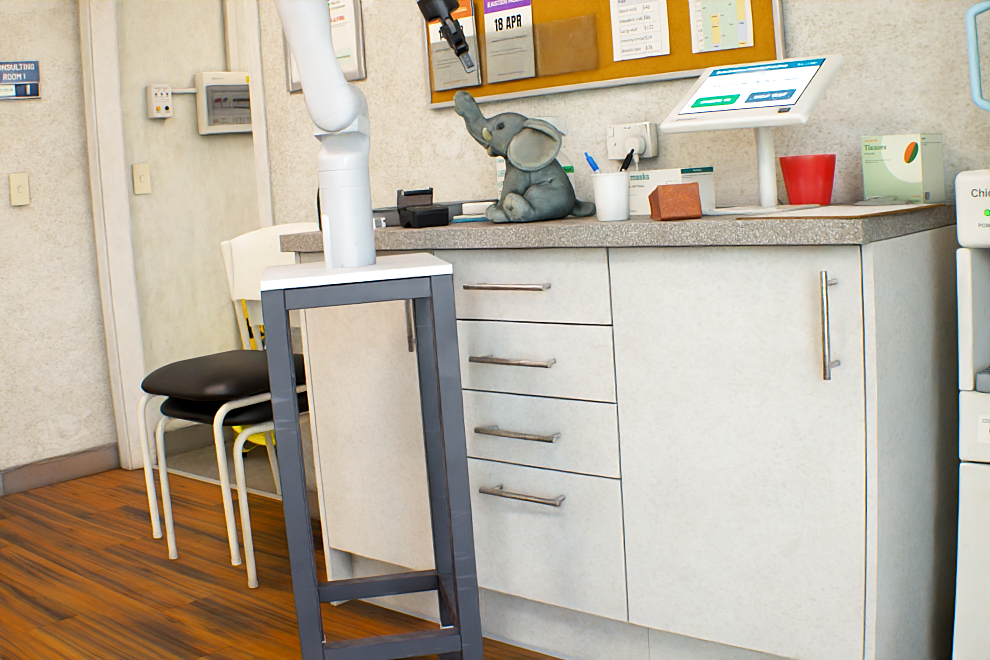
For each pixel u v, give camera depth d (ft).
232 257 10.790
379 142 10.010
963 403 5.645
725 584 6.374
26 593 9.397
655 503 6.637
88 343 13.739
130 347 13.834
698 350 6.297
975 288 5.595
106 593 9.373
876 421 5.619
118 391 13.775
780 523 6.080
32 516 11.906
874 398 5.611
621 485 6.809
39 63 13.048
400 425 8.047
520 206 7.229
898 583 5.957
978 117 6.471
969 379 5.607
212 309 15.118
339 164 6.513
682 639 6.896
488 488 7.375
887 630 5.884
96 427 13.840
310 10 6.408
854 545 5.786
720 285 6.144
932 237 6.140
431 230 7.384
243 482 9.315
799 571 6.033
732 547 6.311
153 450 14.128
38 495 12.813
